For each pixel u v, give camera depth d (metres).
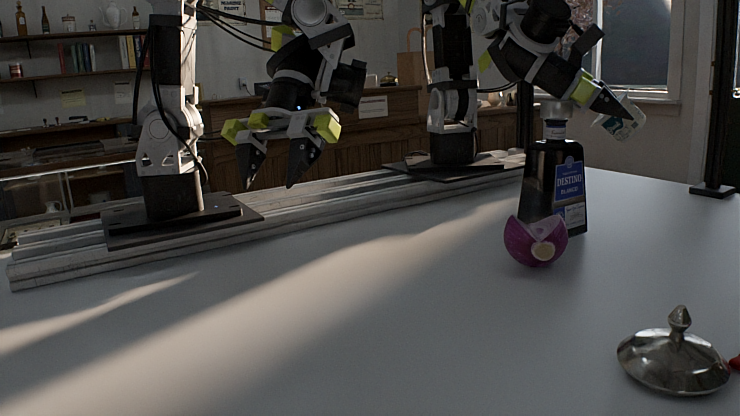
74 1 3.780
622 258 0.555
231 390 0.355
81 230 0.694
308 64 0.641
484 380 0.352
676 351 0.324
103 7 3.909
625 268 0.527
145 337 0.435
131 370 0.383
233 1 4.472
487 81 4.486
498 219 0.728
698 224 0.652
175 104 0.633
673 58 2.990
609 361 0.362
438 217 0.754
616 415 0.302
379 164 2.244
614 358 0.365
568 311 0.444
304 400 0.341
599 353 0.373
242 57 4.630
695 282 0.479
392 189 0.821
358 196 0.788
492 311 0.454
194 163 0.715
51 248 0.615
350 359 0.390
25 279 0.546
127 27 4.044
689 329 0.394
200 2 0.677
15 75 3.538
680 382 0.307
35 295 0.530
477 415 0.316
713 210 0.709
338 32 0.608
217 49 4.491
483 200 0.836
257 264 0.601
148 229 0.638
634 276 0.505
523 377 0.352
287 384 0.361
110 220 0.660
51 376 0.373
